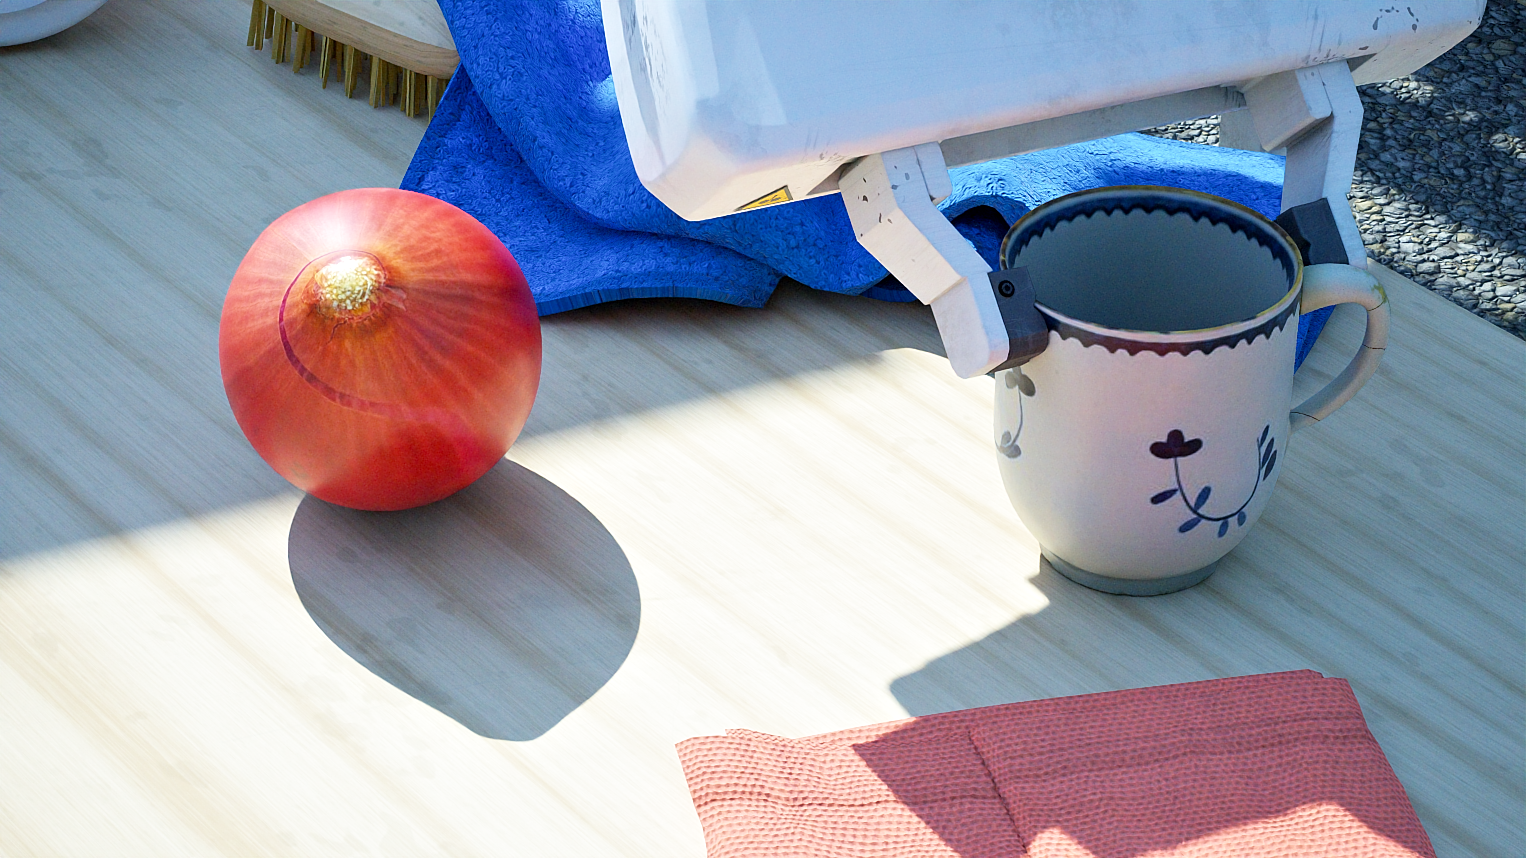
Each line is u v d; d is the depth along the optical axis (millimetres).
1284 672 755
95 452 830
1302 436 837
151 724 743
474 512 809
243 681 756
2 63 997
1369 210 2524
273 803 721
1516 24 2772
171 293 891
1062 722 733
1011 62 747
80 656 763
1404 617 776
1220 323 795
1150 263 795
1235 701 739
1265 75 793
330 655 764
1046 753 724
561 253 899
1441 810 720
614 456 829
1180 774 719
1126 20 761
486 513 809
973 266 741
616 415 844
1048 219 781
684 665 761
